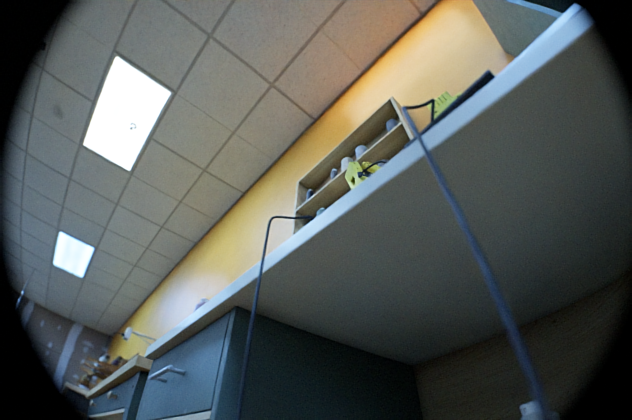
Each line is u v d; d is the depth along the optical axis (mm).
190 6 1935
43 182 3012
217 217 3455
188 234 3664
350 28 2083
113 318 5511
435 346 672
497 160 298
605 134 272
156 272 4280
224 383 411
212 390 416
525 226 373
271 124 2626
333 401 526
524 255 420
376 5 1972
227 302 499
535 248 409
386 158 1368
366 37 2129
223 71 2284
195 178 3040
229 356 443
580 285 501
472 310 542
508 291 497
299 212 1610
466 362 668
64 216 3414
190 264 3483
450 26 1620
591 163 300
